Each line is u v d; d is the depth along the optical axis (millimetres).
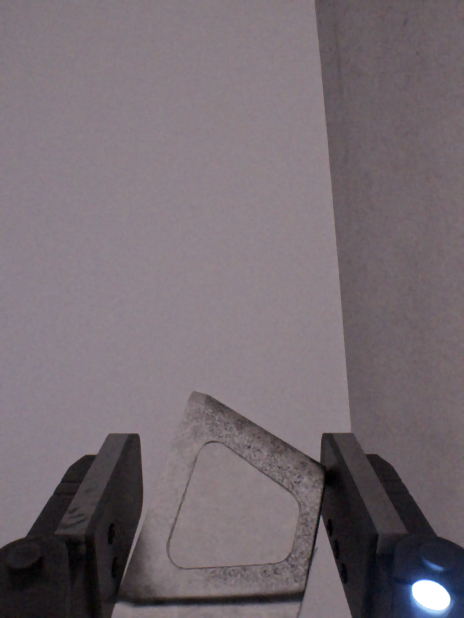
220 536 88
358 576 75
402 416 625
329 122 561
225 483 93
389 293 578
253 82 295
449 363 547
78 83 217
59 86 211
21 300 212
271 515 89
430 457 612
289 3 309
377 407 653
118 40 228
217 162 283
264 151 310
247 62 290
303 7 319
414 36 455
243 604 81
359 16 489
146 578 83
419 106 475
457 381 546
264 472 93
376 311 601
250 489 92
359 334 635
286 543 86
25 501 225
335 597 467
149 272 259
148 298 261
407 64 470
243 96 291
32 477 226
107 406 251
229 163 290
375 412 659
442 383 563
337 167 574
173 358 279
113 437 101
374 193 548
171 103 254
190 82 261
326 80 545
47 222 215
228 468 95
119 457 93
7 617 54
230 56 279
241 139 294
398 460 656
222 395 312
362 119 528
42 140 209
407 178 511
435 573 60
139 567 84
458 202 478
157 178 255
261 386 340
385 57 484
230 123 286
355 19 494
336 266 388
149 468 276
